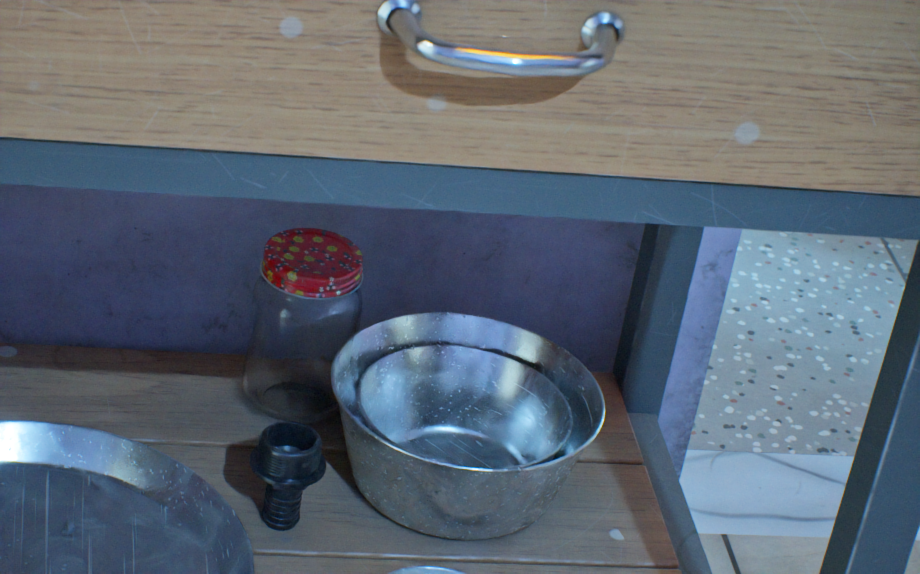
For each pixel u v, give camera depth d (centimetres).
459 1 103.7
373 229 170.1
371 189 109.0
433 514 152.4
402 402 162.8
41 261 168.1
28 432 155.6
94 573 146.7
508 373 162.9
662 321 170.4
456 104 106.6
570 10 104.6
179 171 107.2
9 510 151.0
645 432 172.6
